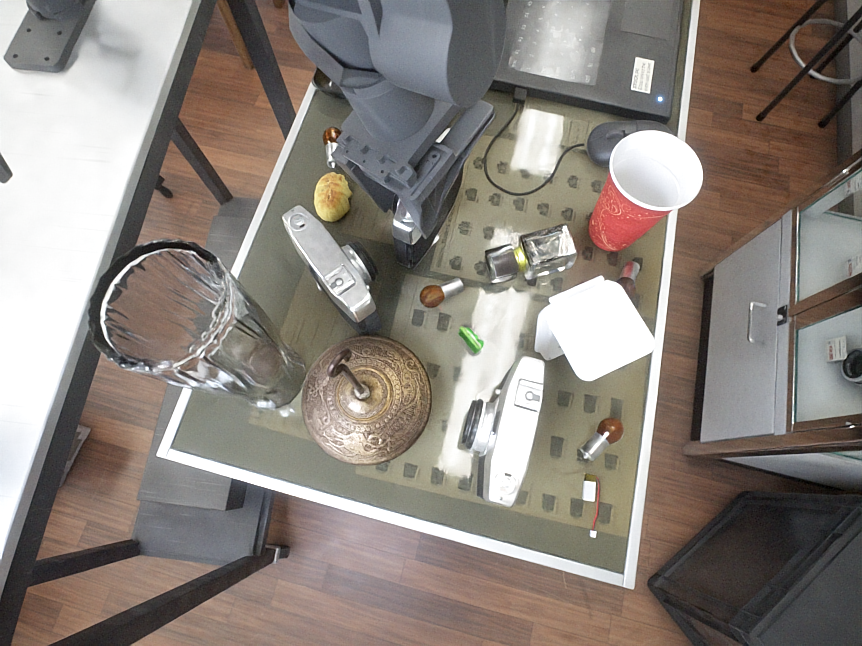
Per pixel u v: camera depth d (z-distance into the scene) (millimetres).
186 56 581
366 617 1201
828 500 1018
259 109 1666
